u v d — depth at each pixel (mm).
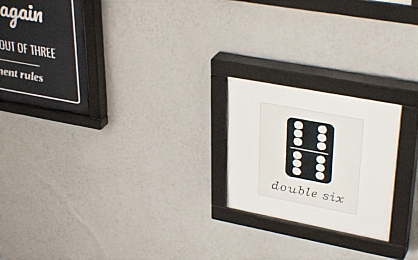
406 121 1071
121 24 1195
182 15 1156
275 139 1154
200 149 1229
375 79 1080
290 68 1109
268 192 1191
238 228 1259
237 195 1211
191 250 1305
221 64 1132
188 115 1214
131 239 1338
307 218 1185
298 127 1135
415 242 1165
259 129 1157
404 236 1135
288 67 1111
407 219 1125
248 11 1120
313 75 1093
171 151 1248
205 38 1157
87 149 1301
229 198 1218
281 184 1178
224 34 1145
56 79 1249
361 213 1152
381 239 1156
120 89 1237
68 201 1354
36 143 1331
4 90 1291
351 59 1095
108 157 1292
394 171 1111
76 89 1243
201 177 1247
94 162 1305
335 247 1212
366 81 1076
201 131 1216
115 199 1319
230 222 1225
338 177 1143
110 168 1299
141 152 1267
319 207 1171
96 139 1287
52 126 1307
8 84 1284
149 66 1205
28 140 1334
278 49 1126
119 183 1304
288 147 1152
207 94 1190
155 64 1201
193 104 1204
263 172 1181
